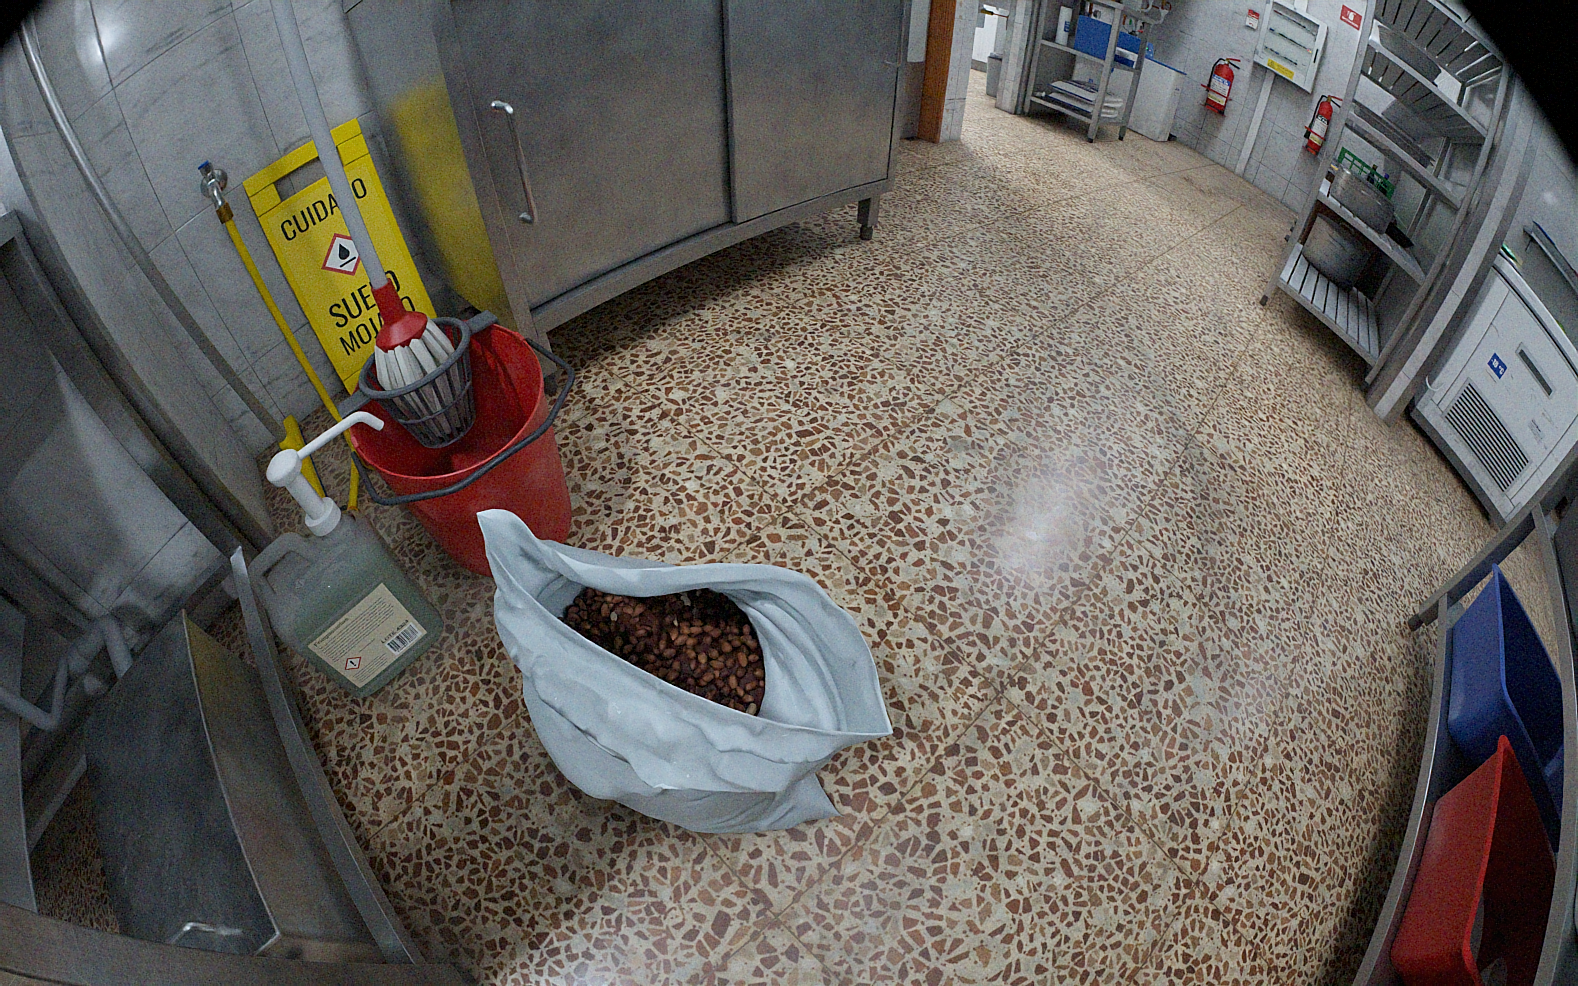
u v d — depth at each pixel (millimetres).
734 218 1003
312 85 331
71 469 462
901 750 732
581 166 739
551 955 620
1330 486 960
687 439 982
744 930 636
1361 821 615
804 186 1032
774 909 647
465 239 788
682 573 440
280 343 932
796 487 927
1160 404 1046
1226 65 1785
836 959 617
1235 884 609
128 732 468
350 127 690
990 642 797
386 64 540
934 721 748
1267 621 799
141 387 511
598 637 582
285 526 942
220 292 743
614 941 630
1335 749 681
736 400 1025
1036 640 797
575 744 492
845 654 435
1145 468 954
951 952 613
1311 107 1540
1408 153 509
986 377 1059
